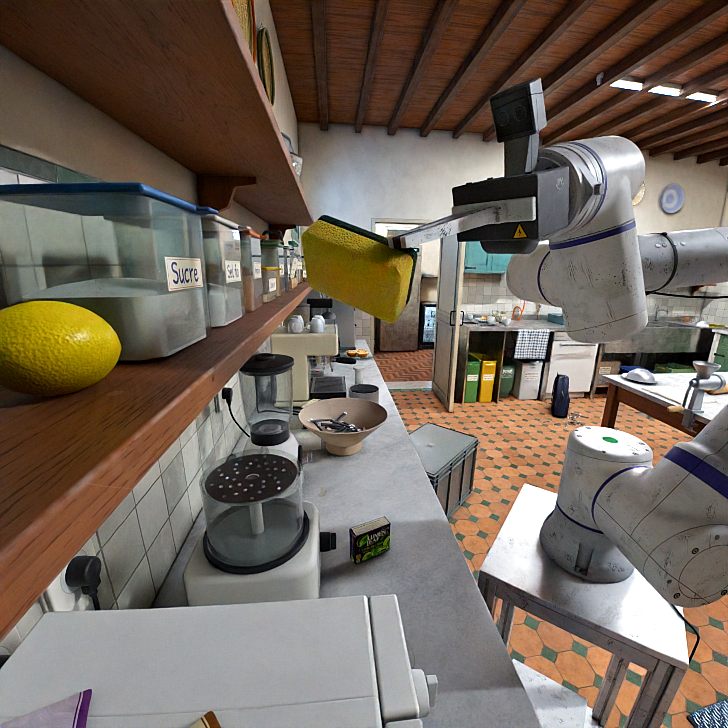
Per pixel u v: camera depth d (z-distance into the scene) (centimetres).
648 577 53.1
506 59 243.7
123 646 30.0
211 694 26.7
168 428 19.7
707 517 50.1
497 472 269.6
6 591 9.2
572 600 67.3
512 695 49.3
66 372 19.5
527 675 108.5
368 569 71.9
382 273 27.7
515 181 30.5
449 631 59.1
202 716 25.2
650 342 409.2
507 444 313.5
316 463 111.3
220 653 29.9
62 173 42.9
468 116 335.9
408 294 31.7
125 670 28.1
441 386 409.9
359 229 29.2
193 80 42.1
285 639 31.4
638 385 205.0
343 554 75.6
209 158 74.2
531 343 386.7
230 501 54.0
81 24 30.8
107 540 51.0
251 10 147.9
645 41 212.8
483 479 260.4
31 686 26.2
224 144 65.6
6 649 31.8
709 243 55.4
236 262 50.1
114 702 25.7
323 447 121.4
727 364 391.4
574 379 415.2
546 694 102.9
